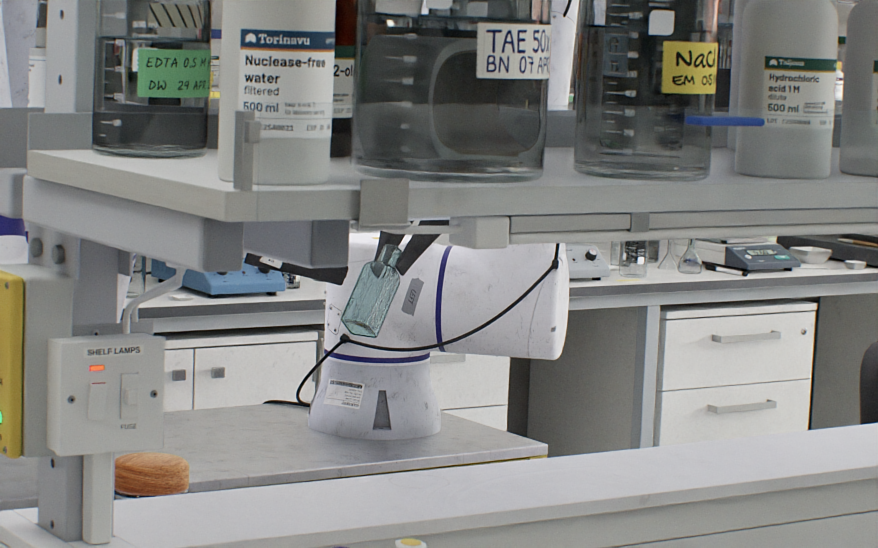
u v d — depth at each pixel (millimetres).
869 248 5652
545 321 3069
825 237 5886
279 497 1824
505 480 1927
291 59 1354
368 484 1888
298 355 4671
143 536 1671
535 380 5697
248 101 1358
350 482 1893
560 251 3134
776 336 5388
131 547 1636
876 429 2232
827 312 6242
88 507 1635
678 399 5283
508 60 1432
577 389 5542
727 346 5349
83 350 1592
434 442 3113
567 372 5576
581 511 1857
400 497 1844
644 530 1938
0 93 2637
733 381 5375
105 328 1638
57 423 1594
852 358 6159
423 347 3007
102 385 1598
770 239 5765
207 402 4562
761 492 1971
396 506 1810
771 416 5462
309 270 2623
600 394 5460
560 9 3261
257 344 4622
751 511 2008
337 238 1406
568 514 1849
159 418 1634
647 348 5191
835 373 6221
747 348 5387
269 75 1353
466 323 3093
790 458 2070
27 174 1584
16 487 2714
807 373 5513
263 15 1350
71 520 1645
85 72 1606
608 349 5426
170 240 1394
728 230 1553
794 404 5501
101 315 1638
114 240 1468
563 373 5591
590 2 5822
